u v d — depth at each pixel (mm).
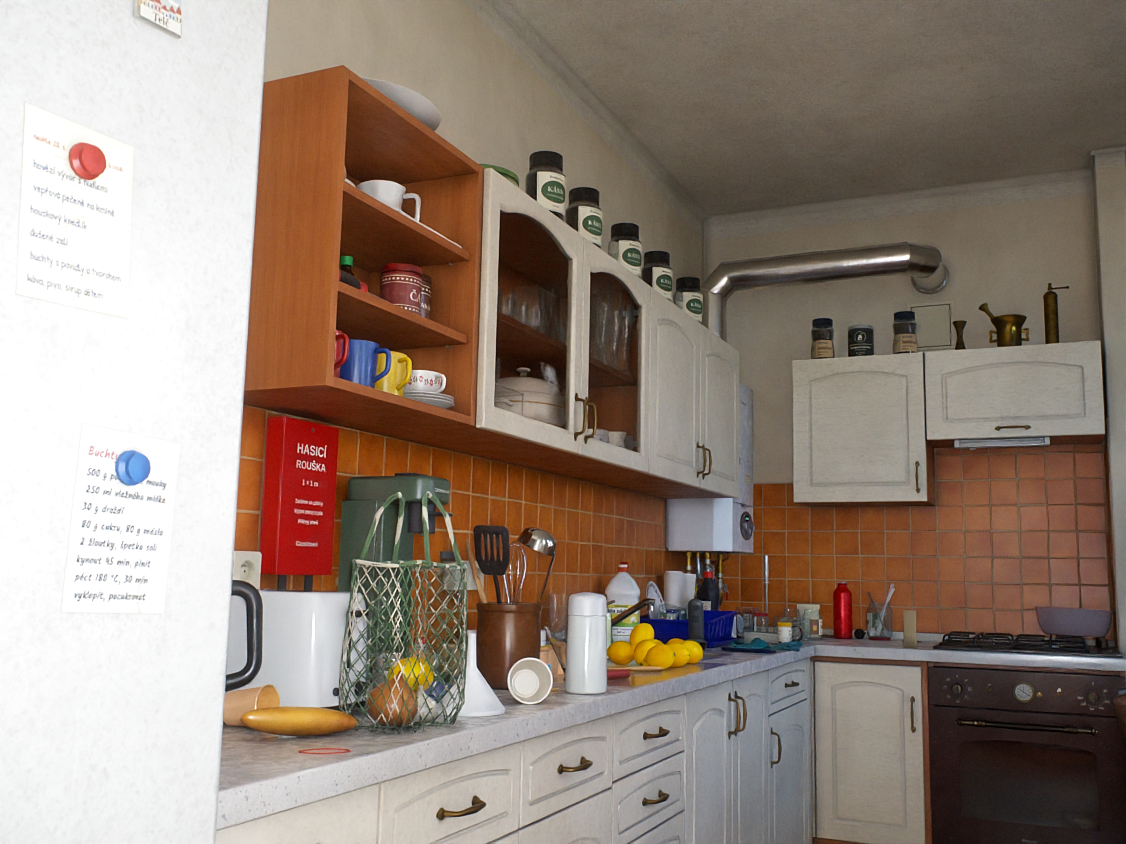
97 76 864
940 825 3507
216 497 969
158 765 895
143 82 909
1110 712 3348
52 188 820
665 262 3526
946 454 4204
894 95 3529
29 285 798
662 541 4085
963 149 3957
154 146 917
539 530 2144
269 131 1882
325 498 2118
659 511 4064
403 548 2213
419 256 2217
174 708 914
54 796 801
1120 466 3769
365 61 2395
